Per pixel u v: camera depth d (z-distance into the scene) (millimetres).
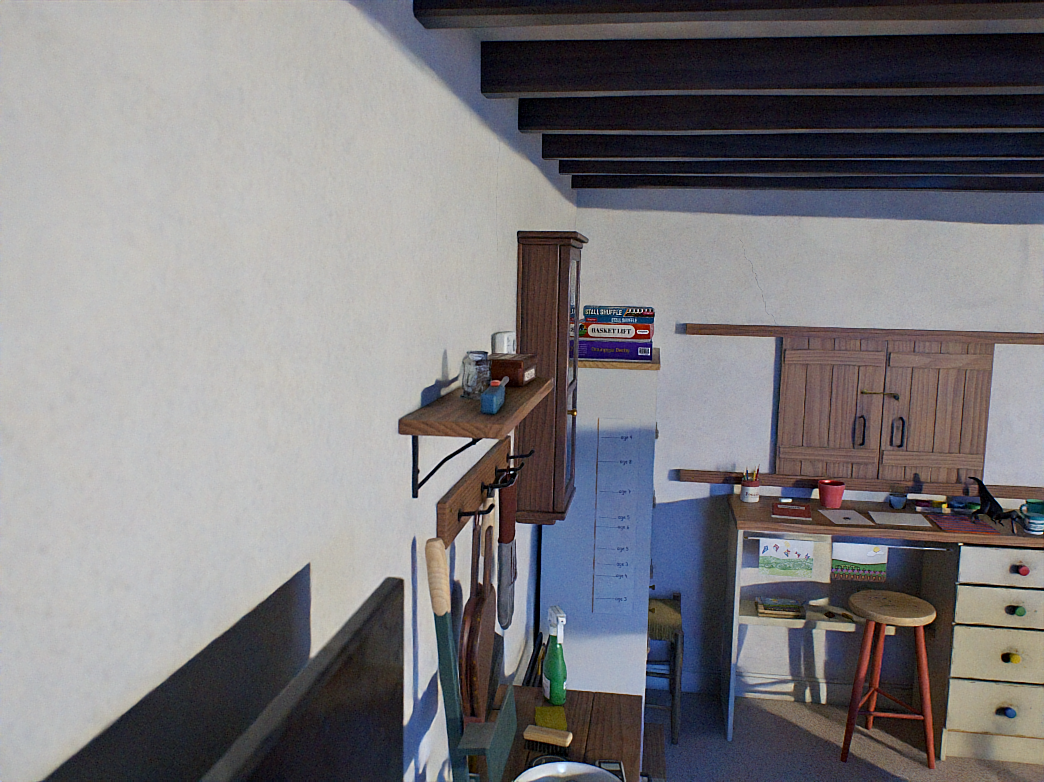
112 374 590
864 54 1627
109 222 581
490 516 1798
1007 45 1591
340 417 1025
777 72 1653
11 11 487
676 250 3785
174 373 666
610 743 1966
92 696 582
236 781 531
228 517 761
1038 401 3650
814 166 2978
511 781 1810
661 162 3050
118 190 589
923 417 3693
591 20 1269
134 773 634
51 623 539
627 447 2758
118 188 589
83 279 557
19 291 501
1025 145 2459
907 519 3483
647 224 3790
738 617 3511
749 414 3823
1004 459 3696
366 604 810
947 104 2051
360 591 1122
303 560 931
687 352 3830
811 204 3685
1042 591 3314
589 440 2772
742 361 3801
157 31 627
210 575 734
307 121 897
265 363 822
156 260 637
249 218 779
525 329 2283
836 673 3903
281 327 854
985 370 3636
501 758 1336
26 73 500
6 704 503
